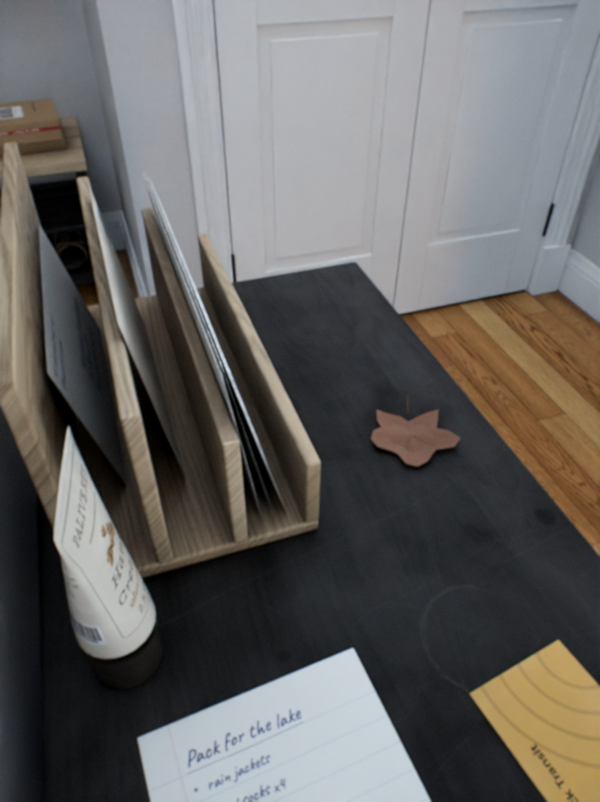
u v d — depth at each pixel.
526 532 0.343
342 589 0.316
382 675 0.283
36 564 0.415
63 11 1.730
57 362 0.314
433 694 0.276
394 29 1.356
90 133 1.949
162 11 1.193
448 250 1.793
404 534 0.342
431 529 0.344
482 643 0.294
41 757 0.326
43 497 0.262
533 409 1.580
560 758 0.256
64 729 0.265
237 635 0.297
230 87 1.321
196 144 1.351
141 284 1.777
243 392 0.419
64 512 0.202
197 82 1.279
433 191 1.650
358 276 0.551
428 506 0.356
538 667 0.285
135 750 0.259
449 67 1.450
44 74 1.809
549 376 1.681
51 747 0.259
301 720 0.267
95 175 2.033
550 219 1.836
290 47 1.313
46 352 0.304
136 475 0.272
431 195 1.656
